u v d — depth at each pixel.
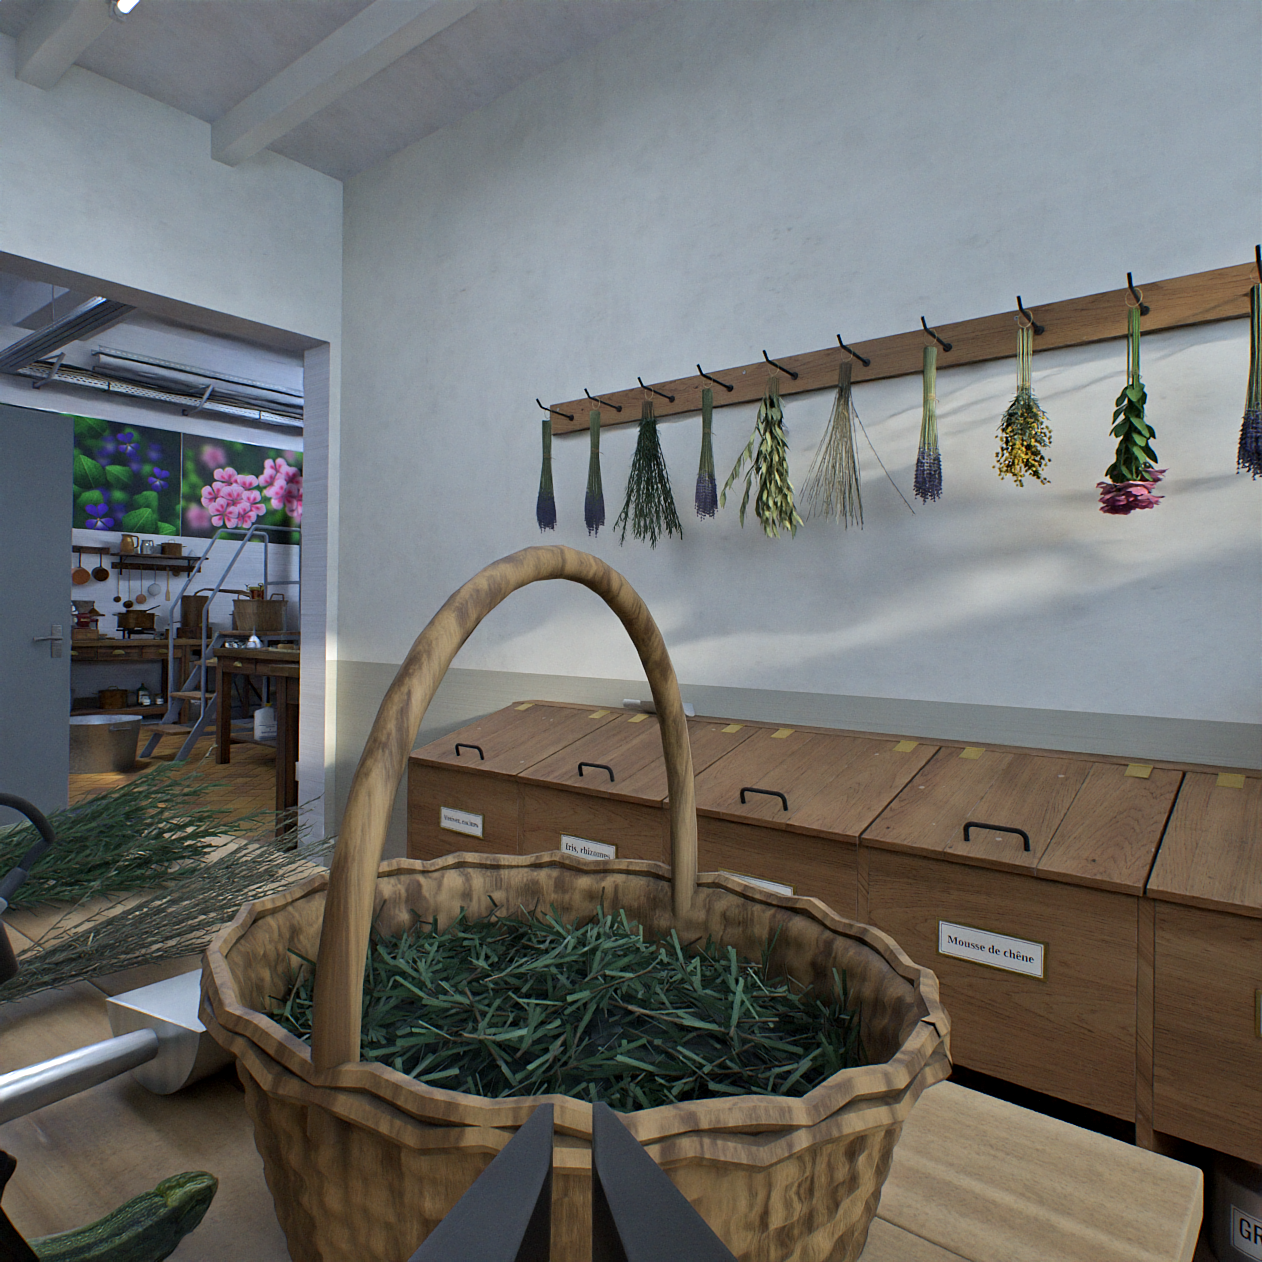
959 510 2.044
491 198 3.100
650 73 2.645
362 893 0.336
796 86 2.328
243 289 3.373
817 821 1.702
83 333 6.761
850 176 2.227
